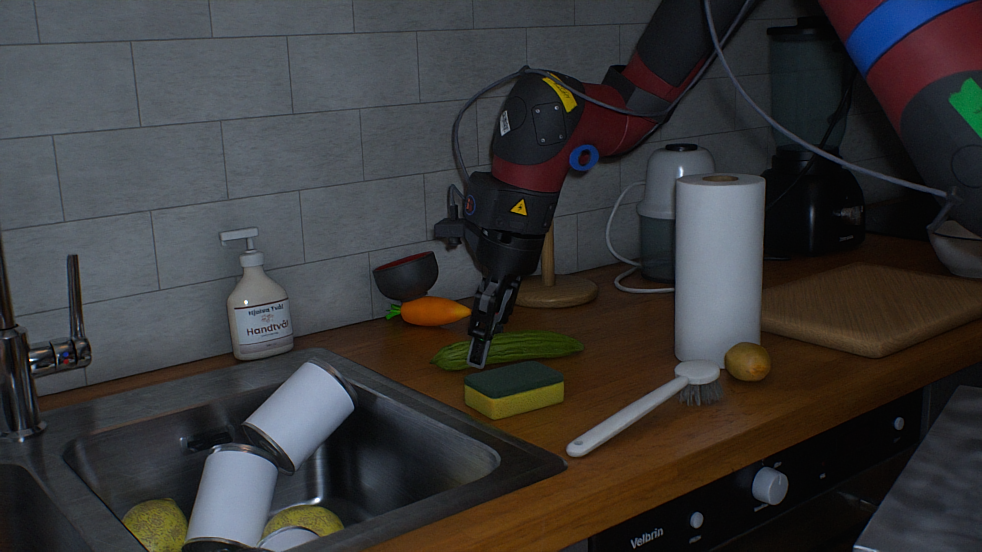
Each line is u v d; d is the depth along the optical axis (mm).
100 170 1165
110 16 1143
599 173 1663
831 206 1704
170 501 1083
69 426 1067
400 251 1444
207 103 1231
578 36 1584
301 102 1308
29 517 979
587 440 961
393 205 1423
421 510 852
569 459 949
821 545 1135
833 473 1191
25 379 1029
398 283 1357
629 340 1301
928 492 917
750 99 821
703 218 1143
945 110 734
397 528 820
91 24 1132
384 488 1142
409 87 1406
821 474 1175
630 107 1157
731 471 994
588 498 871
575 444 963
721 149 1845
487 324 1141
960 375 1343
